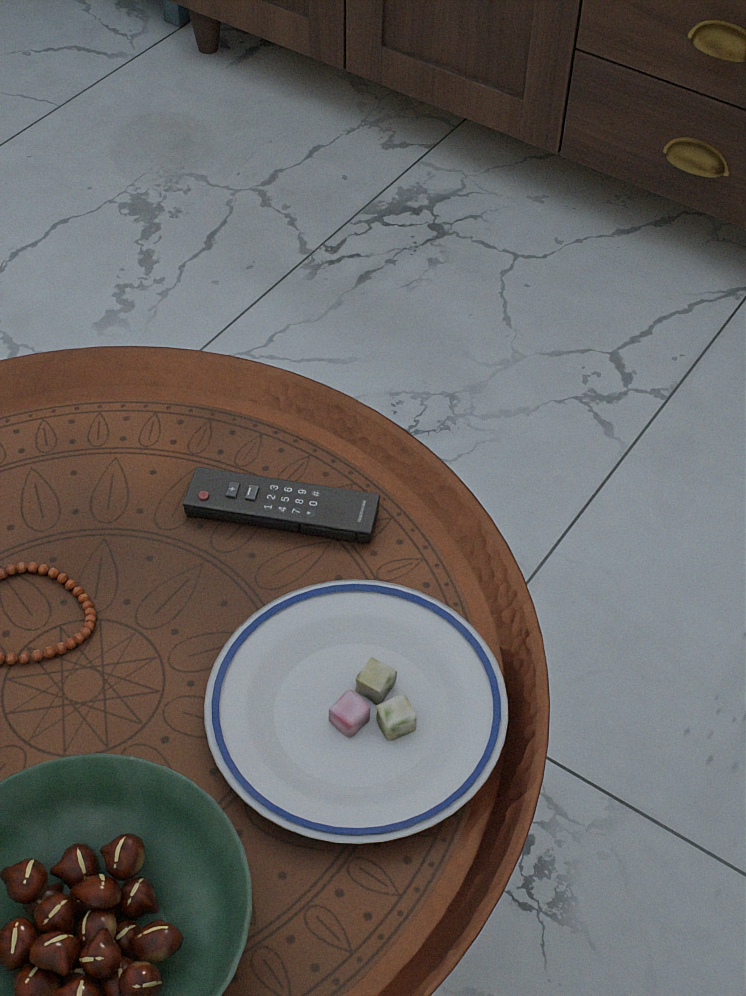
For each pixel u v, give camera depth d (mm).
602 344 1901
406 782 948
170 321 1918
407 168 2177
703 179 1888
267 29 2203
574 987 1287
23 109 2272
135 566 1085
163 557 1092
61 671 1017
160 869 896
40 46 2407
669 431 1788
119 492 1138
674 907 1343
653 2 1757
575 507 1695
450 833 933
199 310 1935
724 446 1771
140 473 1153
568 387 1841
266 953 874
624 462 1749
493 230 2071
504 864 893
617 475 1733
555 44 1889
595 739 1470
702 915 1337
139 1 2519
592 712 1493
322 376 1847
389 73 2108
